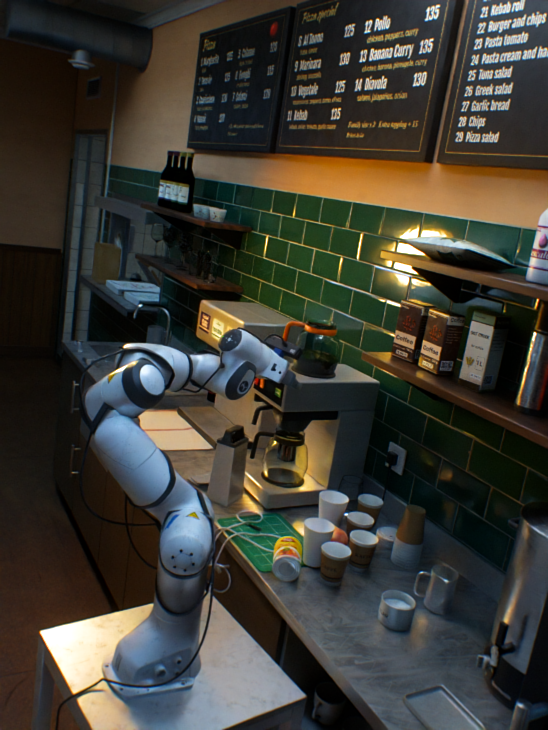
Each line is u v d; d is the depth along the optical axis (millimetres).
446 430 2081
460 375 1816
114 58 4471
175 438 2683
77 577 3259
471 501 1988
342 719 1759
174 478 1466
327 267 2655
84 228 6437
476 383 1779
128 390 1437
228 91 3372
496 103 1892
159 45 4357
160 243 6970
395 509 2254
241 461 2253
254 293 3169
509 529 1866
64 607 3026
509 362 1879
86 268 6688
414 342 1981
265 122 3037
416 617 1751
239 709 1486
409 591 1866
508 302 1890
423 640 1661
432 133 2124
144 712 1436
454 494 2047
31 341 6628
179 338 3949
